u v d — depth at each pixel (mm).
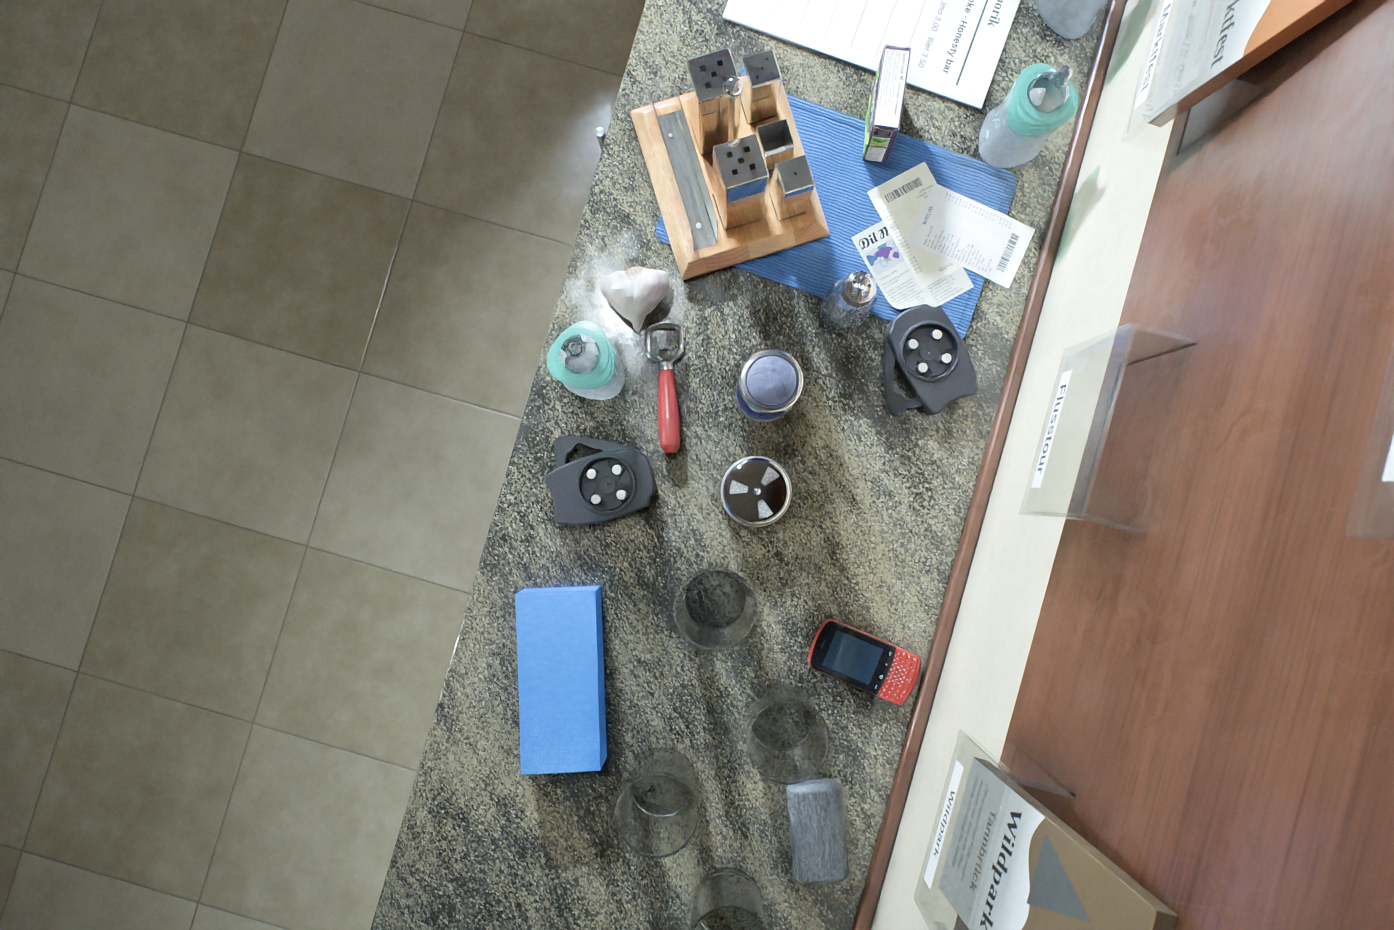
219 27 1785
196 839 1723
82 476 1751
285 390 1757
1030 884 485
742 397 749
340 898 1718
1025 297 855
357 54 1783
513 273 1765
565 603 801
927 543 846
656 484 848
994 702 687
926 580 844
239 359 1759
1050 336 800
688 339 854
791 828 824
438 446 1752
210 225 1770
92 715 1732
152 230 1769
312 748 1729
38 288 1765
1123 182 730
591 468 837
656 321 854
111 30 1785
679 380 852
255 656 1736
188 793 1726
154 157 1775
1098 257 738
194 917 1717
